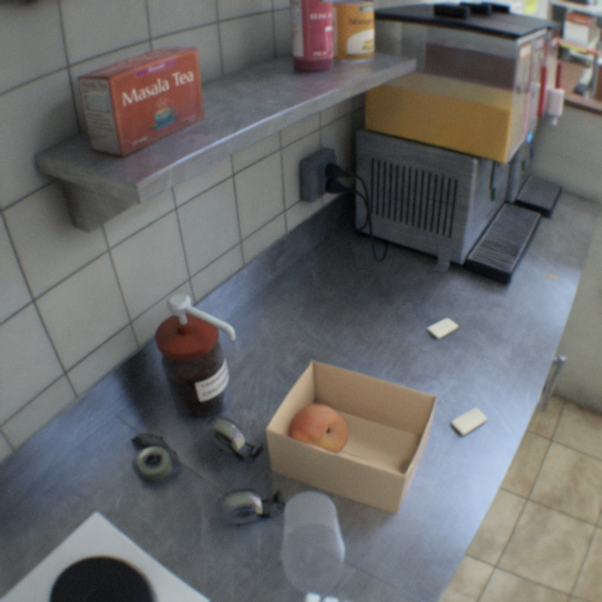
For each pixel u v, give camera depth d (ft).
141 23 2.152
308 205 4.023
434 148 3.532
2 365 2.154
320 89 2.395
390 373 3.139
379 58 2.999
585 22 9.799
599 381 6.013
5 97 1.730
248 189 3.337
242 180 3.254
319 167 3.709
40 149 1.984
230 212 3.266
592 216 4.646
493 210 4.291
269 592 2.065
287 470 2.545
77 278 2.416
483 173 3.606
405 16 3.058
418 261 4.074
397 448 2.681
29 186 2.004
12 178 1.914
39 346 2.327
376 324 3.502
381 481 2.249
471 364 3.160
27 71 1.767
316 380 2.817
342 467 2.308
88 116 1.803
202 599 1.816
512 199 4.689
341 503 2.443
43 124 1.947
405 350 3.292
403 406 2.645
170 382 2.769
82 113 2.100
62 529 2.284
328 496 2.480
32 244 2.121
